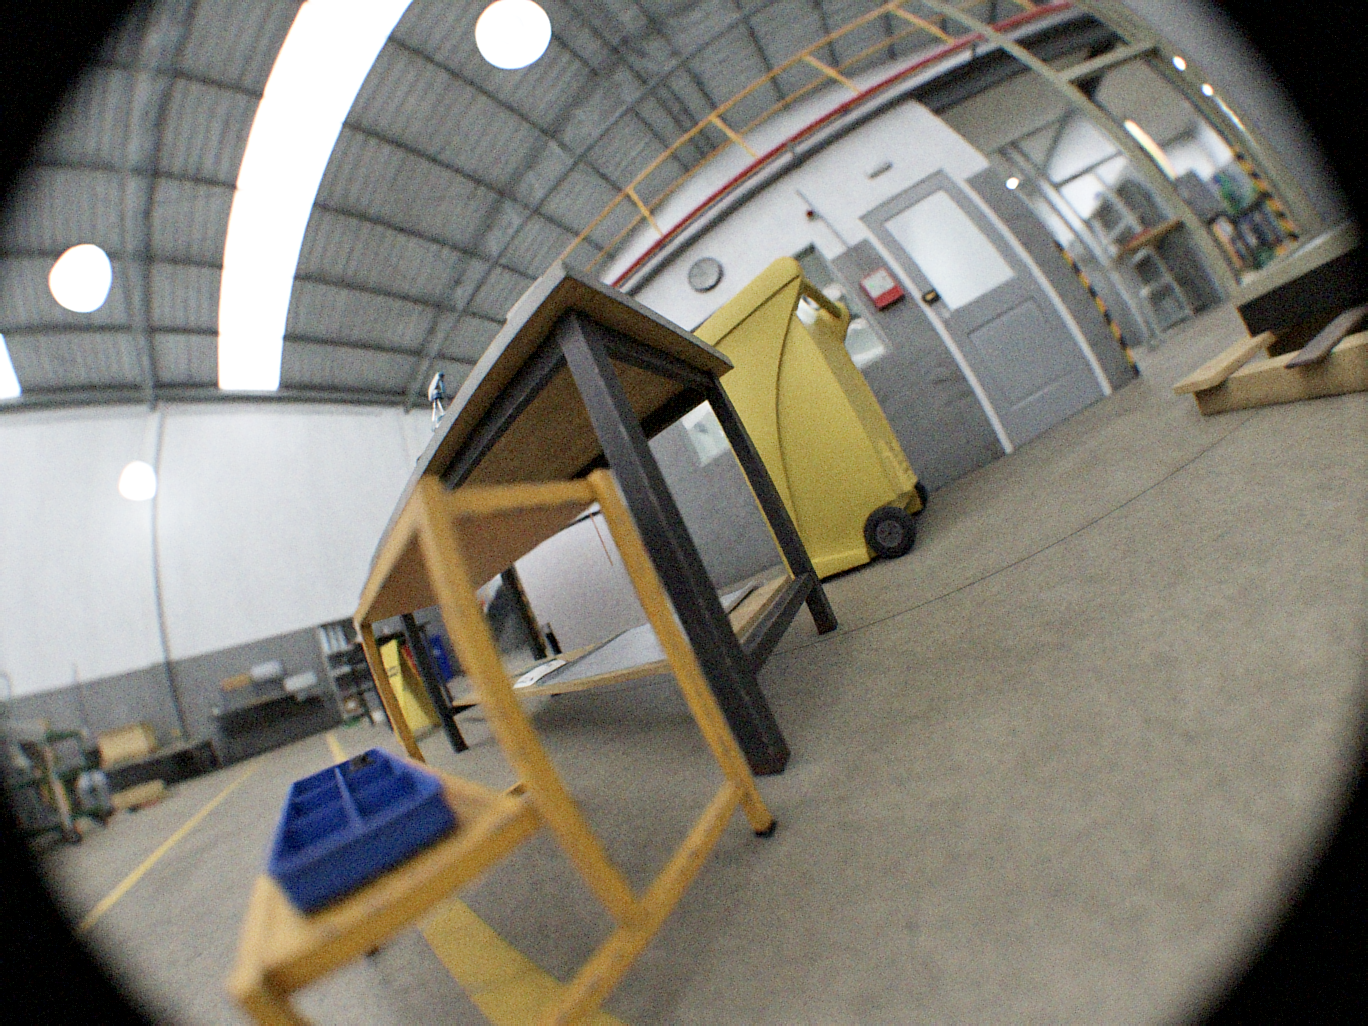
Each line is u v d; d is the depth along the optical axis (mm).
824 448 1397
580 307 582
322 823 159
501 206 5378
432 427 869
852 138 2011
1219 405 347
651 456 553
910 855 215
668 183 6896
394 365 7109
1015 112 1713
